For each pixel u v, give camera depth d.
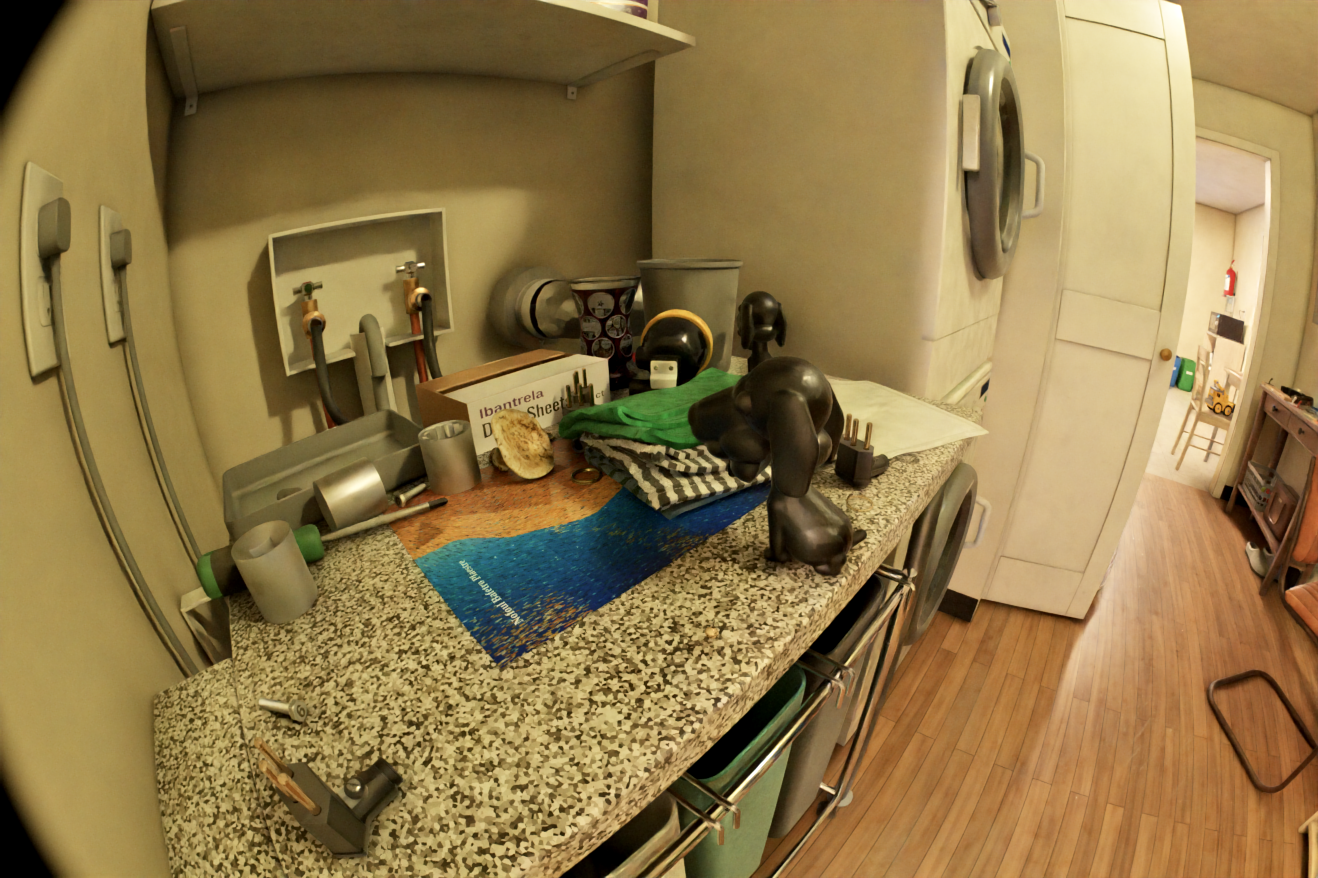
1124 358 1.080
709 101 0.721
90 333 0.112
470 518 0.311
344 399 0.612
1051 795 0.827
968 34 0.536
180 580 0.217
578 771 0.153
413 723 0.158
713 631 0.223
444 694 0.177
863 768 0.986
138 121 0.125
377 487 0.288
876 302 0.680
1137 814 0.697
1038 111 0.867
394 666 0.185
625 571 0.271
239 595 0.198
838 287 0.709
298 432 0.556
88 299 0.105
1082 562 1.324
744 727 0.552
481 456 0.406
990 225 0.647
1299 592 0.677
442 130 0.597
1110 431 1.164
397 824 0.114
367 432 0.416
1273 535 1.373
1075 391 1.180
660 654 0.215
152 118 0.158
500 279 0.781
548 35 0.501
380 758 0.126
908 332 0.665
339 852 0.088
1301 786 0.491
